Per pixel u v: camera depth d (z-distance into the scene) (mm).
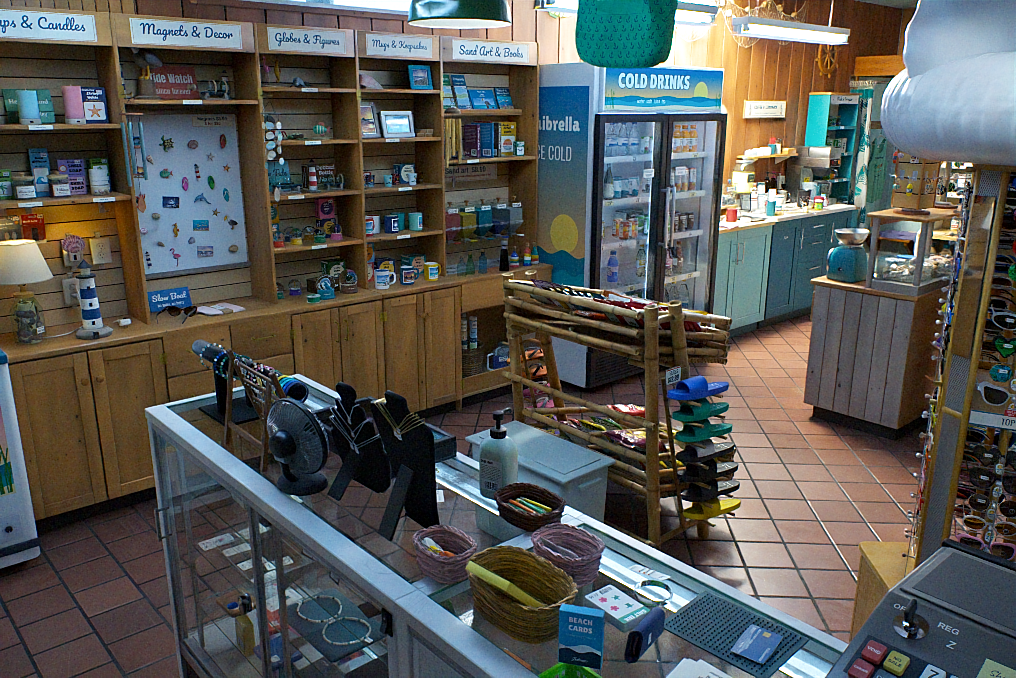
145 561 3313
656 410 3068
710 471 3194
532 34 5215
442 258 4792
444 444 1930
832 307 4623
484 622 2934
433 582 1449
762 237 6445
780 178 7416
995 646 899
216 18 3916
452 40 4509
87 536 3502
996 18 1836
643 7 2447
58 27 3266
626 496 3879
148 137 3802
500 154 4960
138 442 3678
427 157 4723
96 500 3603
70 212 3665
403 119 4511
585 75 4729
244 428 4002
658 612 1289
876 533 3551
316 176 4341
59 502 3502
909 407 4526
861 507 3781
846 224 7309
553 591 1366
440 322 4681
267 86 3962
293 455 1755
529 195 5203
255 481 1832
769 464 4230
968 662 891
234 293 4252
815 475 4107
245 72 3913
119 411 3594
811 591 3126
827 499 3856
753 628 1313
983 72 1780
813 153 7234
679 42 6168
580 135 4840
